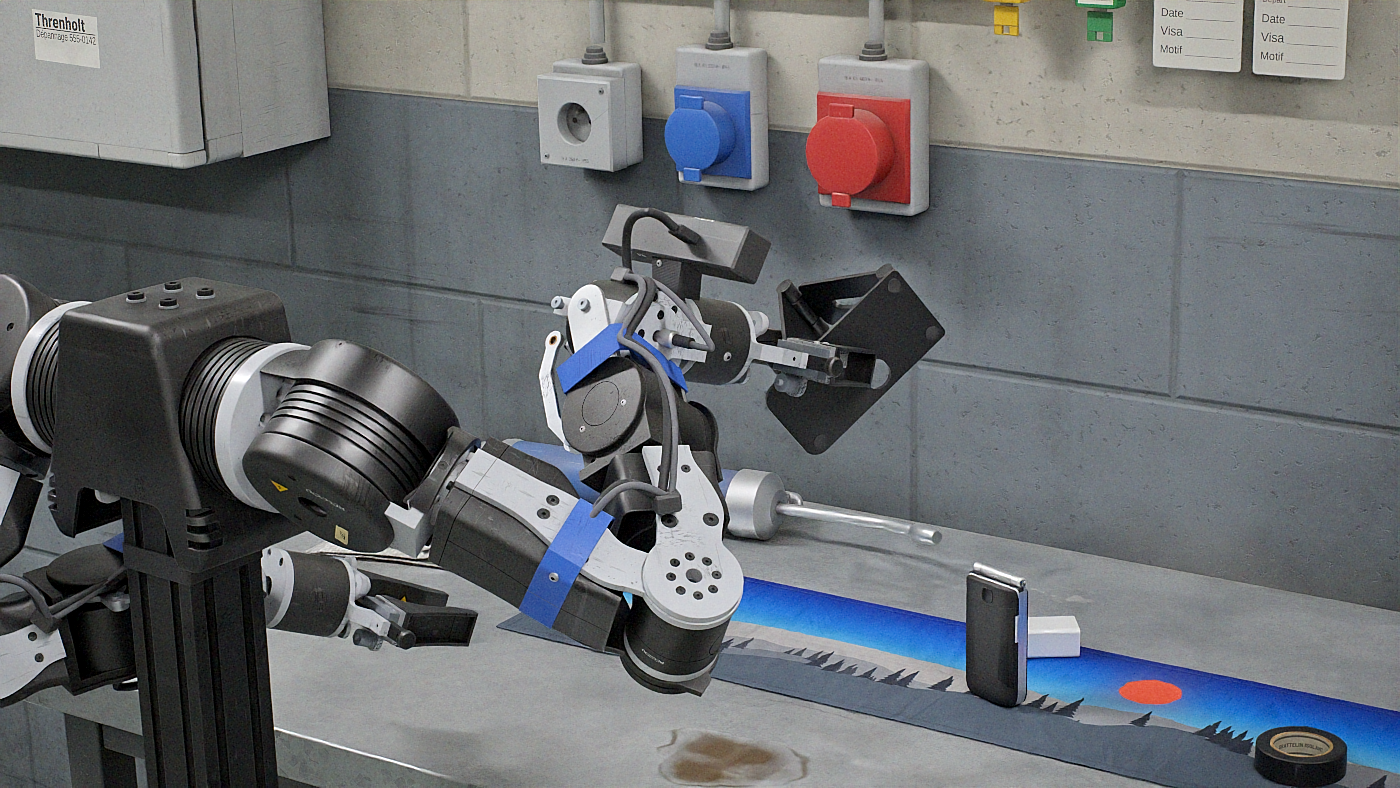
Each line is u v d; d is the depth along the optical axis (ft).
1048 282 7.106
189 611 5.174
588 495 7.591
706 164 7.377
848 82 7.164
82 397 5.085
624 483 4.707
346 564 5.805
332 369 4.783
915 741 6.017
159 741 5.378
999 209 7.135
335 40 8.358
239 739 5.334
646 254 5.319
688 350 5.212
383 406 4.750
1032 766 5.867
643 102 7.727
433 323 8.431
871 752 5.963
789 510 7.338
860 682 6.357
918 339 5.631
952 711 6.170
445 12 8.069
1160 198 6.851
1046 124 6.986
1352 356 6.659
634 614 4.765
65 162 9.233
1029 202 7.076
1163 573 7.064
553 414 5.120
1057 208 7.032
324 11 8.353
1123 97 6.837
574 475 7.606
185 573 5.141
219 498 5.003
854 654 6.535
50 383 5.184
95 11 7.958
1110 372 7.069
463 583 7.118
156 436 4.970
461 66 8.088
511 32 7.942
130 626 5.462
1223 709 6.140
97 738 6.783
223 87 8.008
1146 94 6.798
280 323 5.160
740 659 6.521
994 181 7.121
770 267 7.619
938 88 7.146
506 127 8.048
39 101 8.206
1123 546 7.185
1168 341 6.945
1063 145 6.973
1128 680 6.330
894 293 5.568
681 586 4.681
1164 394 6.993
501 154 8.087
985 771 5.847
